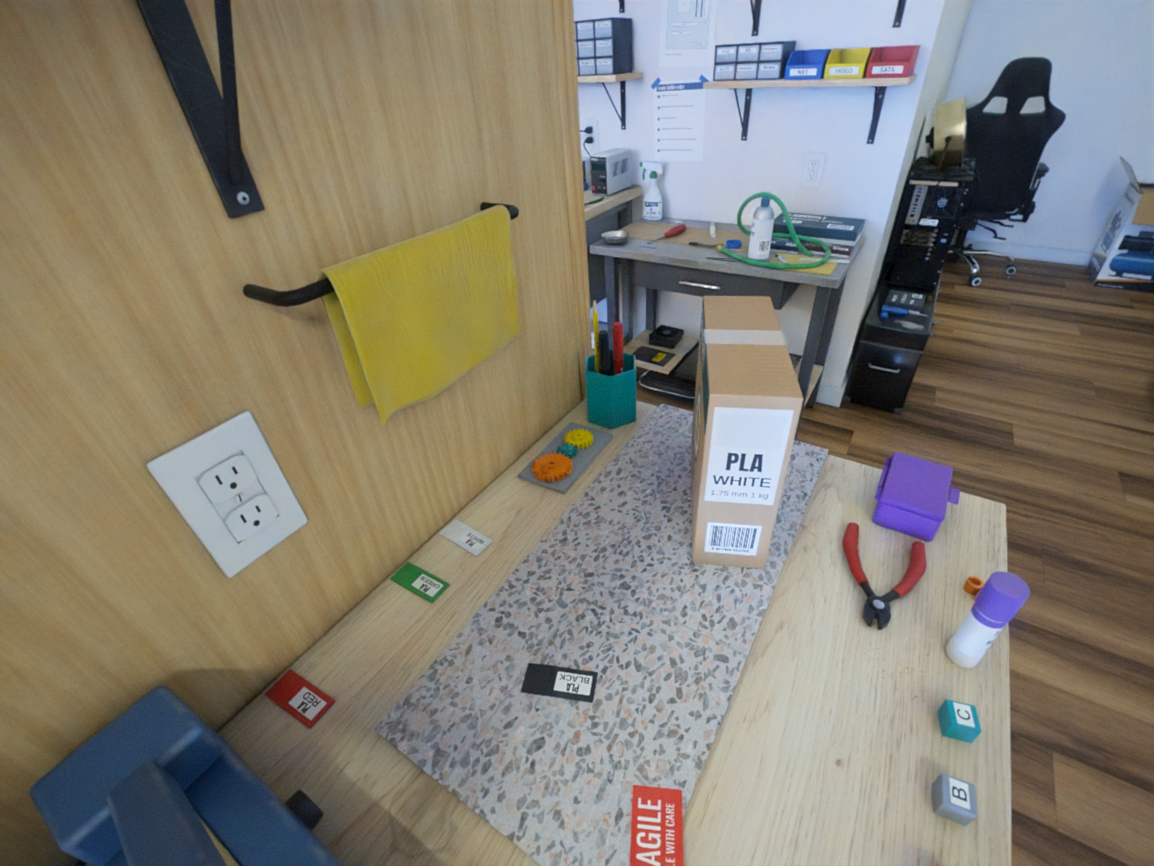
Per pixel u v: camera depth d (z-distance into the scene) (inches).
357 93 14.82
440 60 16.80
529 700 16.69
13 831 12.49
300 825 12.42
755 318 20.21
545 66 20.96
